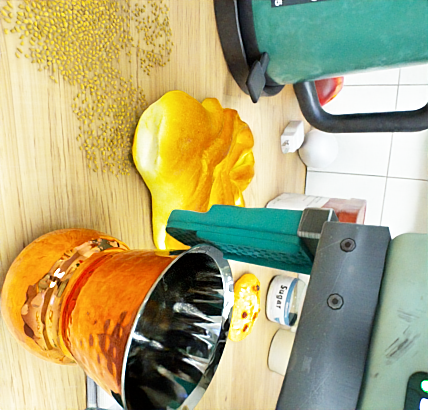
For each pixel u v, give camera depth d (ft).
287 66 1.080
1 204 0.547
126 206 0.797
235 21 0.978
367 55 0.976
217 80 1.067
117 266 0.472
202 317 0.606
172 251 0.479
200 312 0.608
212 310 0.601
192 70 0.947
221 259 0.546
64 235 0.550
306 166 2.104
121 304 0.411
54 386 0.687
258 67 1.006
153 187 0.803
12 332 0.511
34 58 0.558
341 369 0.286
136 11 0.737
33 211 0.599
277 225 0.423
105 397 0.741
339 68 1.057
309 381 0.293
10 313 0.499
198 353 0.585
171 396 0.523
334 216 0.401
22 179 0.573
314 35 0.961
